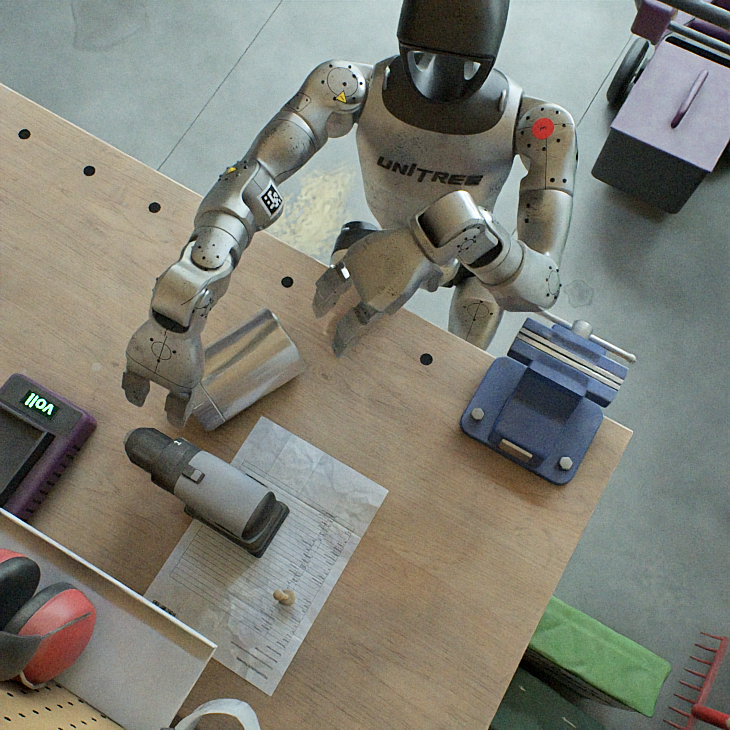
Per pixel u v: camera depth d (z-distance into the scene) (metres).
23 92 2.344
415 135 1.002
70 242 1.220
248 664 1.034
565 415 1.043
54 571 0.795
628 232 2.190
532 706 1.465
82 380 1.154
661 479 1.984
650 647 1.868
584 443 1.102
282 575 1.066
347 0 2.433
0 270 1.207
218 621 1.050
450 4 0.810
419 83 0.925
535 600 1.054
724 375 2.063
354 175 2.256
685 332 2.100
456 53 0.826
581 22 2.396
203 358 0.904
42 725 0.637
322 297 0.915
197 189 2.247
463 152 1.004
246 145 2.288
